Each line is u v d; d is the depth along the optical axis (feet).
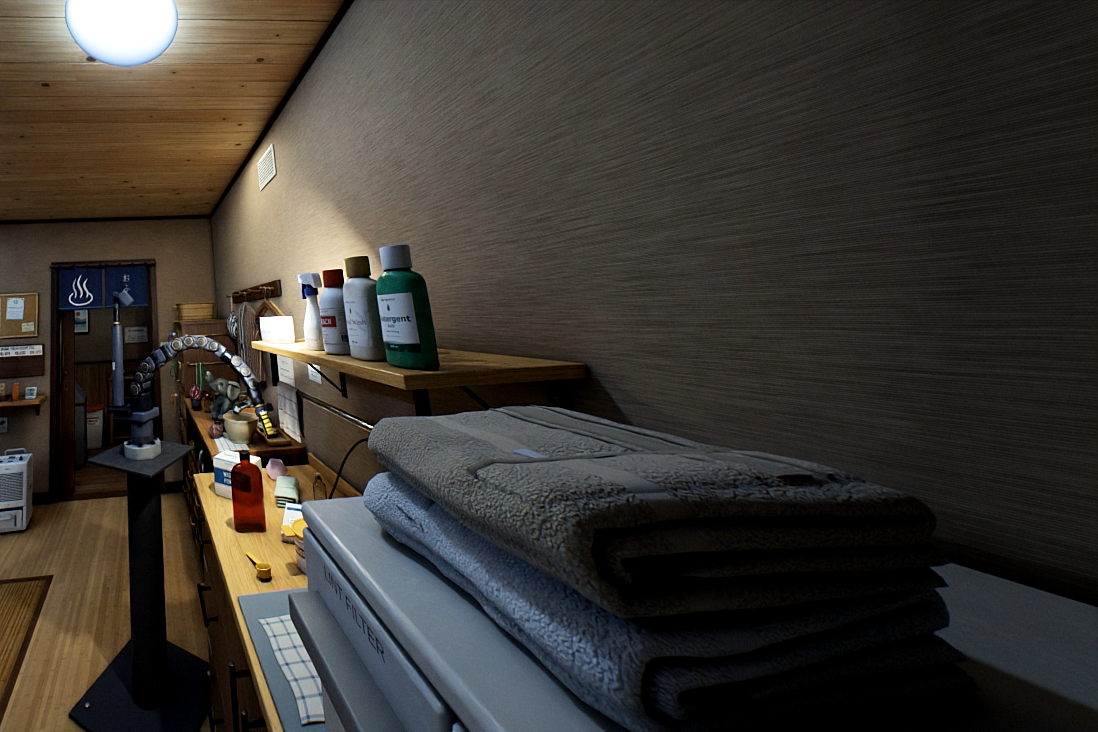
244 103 5.507
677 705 0.596
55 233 11.133
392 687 0.911
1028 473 0.915
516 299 2.159
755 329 1.317
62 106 5.355
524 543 0.741
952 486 1.003
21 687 4.873
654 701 0.609
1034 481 0.909
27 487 8.762
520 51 2.087
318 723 1.798
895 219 1.066
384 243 3.318
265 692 1.985
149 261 11.153
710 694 0.625
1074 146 0.859
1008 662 0.716
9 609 6.222
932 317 1.020
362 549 1.145
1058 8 0.869
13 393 9.698
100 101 5.279
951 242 0.993
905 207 1.051
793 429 1.247
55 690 4.811
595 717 0.658
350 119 3.779
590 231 1.791
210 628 4.192
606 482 0.736
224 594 3.282
